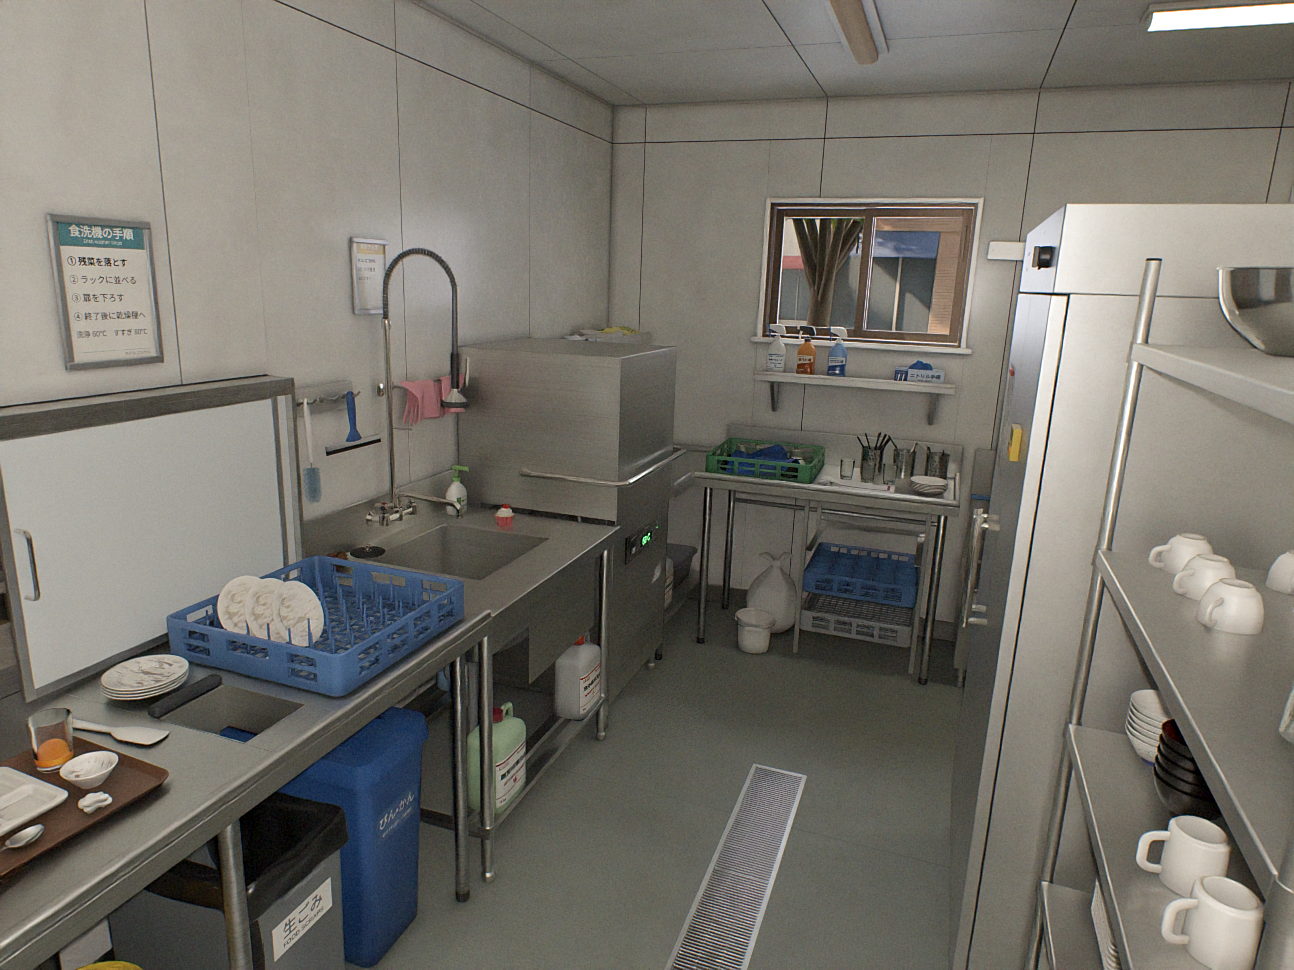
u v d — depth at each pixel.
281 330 2.330
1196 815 1.300
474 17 2.869
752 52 3.186
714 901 2.406
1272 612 1.261
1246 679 1.035
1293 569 1.335
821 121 3.936
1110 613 1.622
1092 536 1.604
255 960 1.648
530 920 2.306
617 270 4.445
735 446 4.348
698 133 4.147
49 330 1.732
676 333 4.404
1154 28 2.571
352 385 2.634
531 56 3.353
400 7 2.645
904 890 2.470
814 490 3.692
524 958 2.177
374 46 2.553
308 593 2.035
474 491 3.267
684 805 2.834
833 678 3.788
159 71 1.897
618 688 3.324
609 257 4.440
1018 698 1.718
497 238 3.353
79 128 1.743
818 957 2.213
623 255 4.416
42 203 1.690
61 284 1.730
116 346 1.867
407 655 1.980
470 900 2.372
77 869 1.248
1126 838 1.291
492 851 2.428
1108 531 1.536
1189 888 1.163
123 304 1.871
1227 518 1.518
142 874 1.264
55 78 1.686
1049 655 1.679
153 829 1.342
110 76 1.792
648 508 3.390
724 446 4.227
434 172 2.910
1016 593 1.678
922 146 3.808
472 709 3.058
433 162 2.898
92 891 1.188
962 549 4.123
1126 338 1.514
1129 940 1.087
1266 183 3.396
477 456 3.228
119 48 1.803
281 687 1.809
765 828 2.729
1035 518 1.642
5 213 1.627
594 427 3.013
